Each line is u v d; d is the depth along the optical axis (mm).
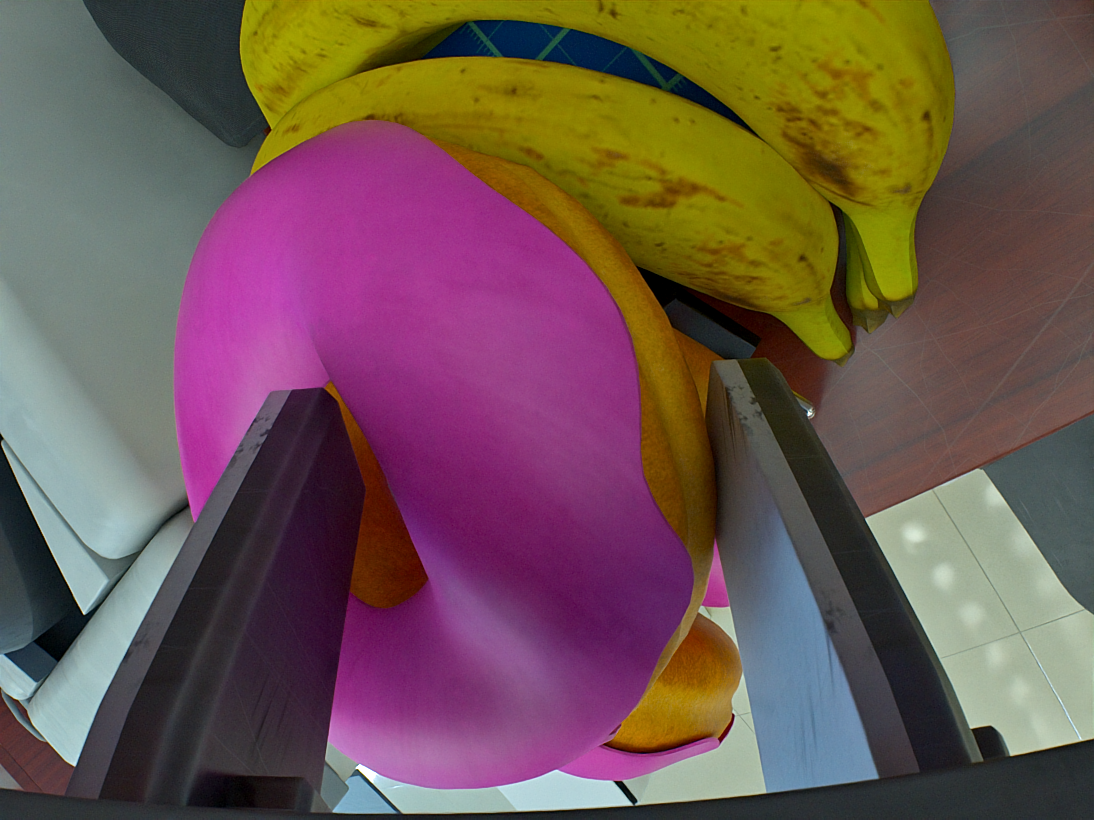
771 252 113
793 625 62
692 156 104
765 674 72
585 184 107
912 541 1136
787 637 64
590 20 98
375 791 2462
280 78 132
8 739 1354
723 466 88
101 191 193
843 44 85
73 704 275
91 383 168
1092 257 128
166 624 58
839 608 55
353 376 82
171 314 193
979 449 157
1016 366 145
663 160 103
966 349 148
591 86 104
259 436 82
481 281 74
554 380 74
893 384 159
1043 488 838
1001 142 127
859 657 51
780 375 88
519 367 74
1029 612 1094
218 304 100
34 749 1383
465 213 76
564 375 75
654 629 79
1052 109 120
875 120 93
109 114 206
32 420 164
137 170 205
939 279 144
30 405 162
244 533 68
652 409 79
